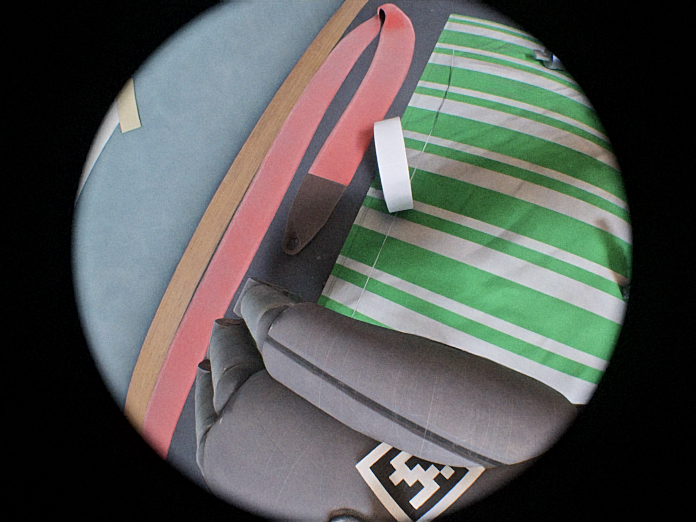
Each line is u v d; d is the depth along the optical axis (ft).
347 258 0.733
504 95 0.761
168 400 0.741
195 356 0.761
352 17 1.073
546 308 0.578
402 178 0.542
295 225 0.793
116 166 0.606
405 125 0.811
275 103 1.005
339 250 0.748
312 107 0.928
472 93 0.789
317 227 0.774
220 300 0.793
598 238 0.585
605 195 0.605
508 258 0.632
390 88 0.870
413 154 0.775
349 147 0.837
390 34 0.952
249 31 0.805
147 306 0.850
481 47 0.838
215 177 0.949
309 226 0.781
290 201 0.835
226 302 0.786
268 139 0.955
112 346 0.743
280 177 0.869
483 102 0.771
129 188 0.666
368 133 0.835
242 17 0.748
